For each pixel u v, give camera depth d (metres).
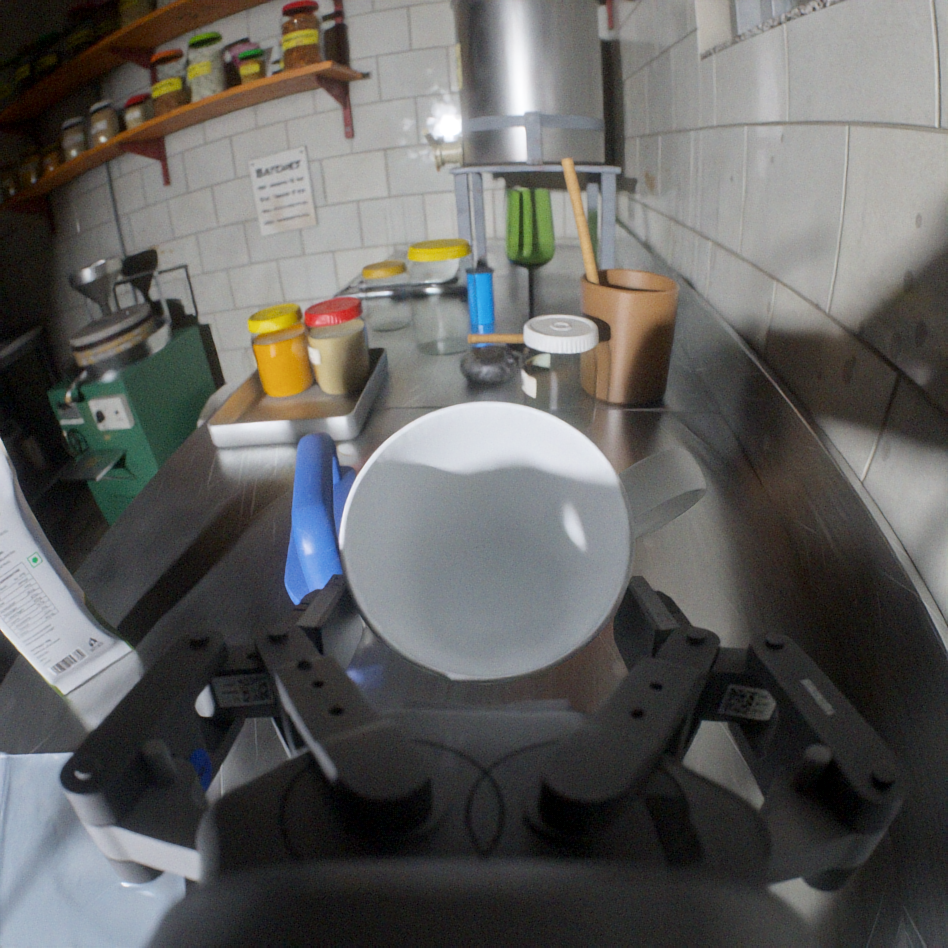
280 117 1.162
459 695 0.278
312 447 0.346
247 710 0.101
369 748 0.062
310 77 0.942
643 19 0.623
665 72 0.586
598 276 0.544
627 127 0.937
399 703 0.275
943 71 0.108
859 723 0.064
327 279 1.478
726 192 0.465
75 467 1.252
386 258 1.318
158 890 0.165
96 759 0.055
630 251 1.006
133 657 0.295
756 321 0.438
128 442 1.299
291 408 0.583
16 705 0.244
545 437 0.161
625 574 0.130
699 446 0.471
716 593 0.322
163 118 0.939
